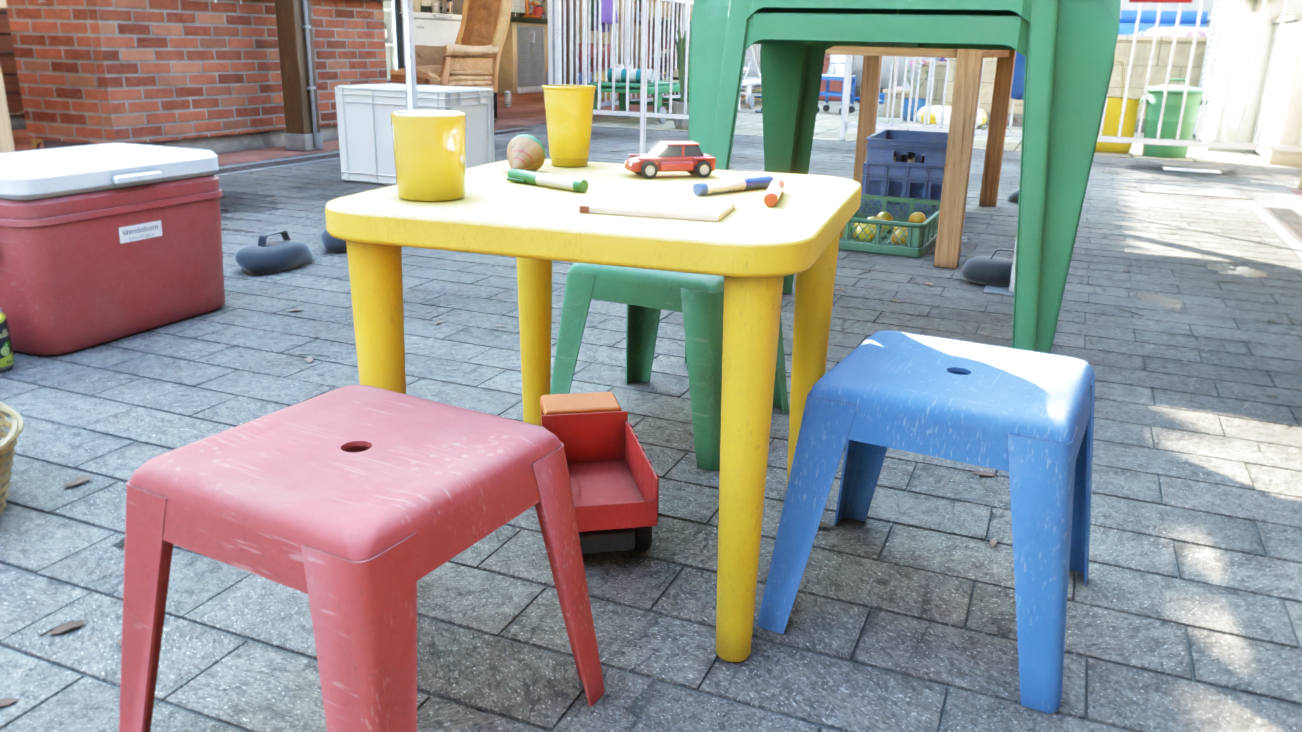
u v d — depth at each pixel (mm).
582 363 2118
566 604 973
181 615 1170
